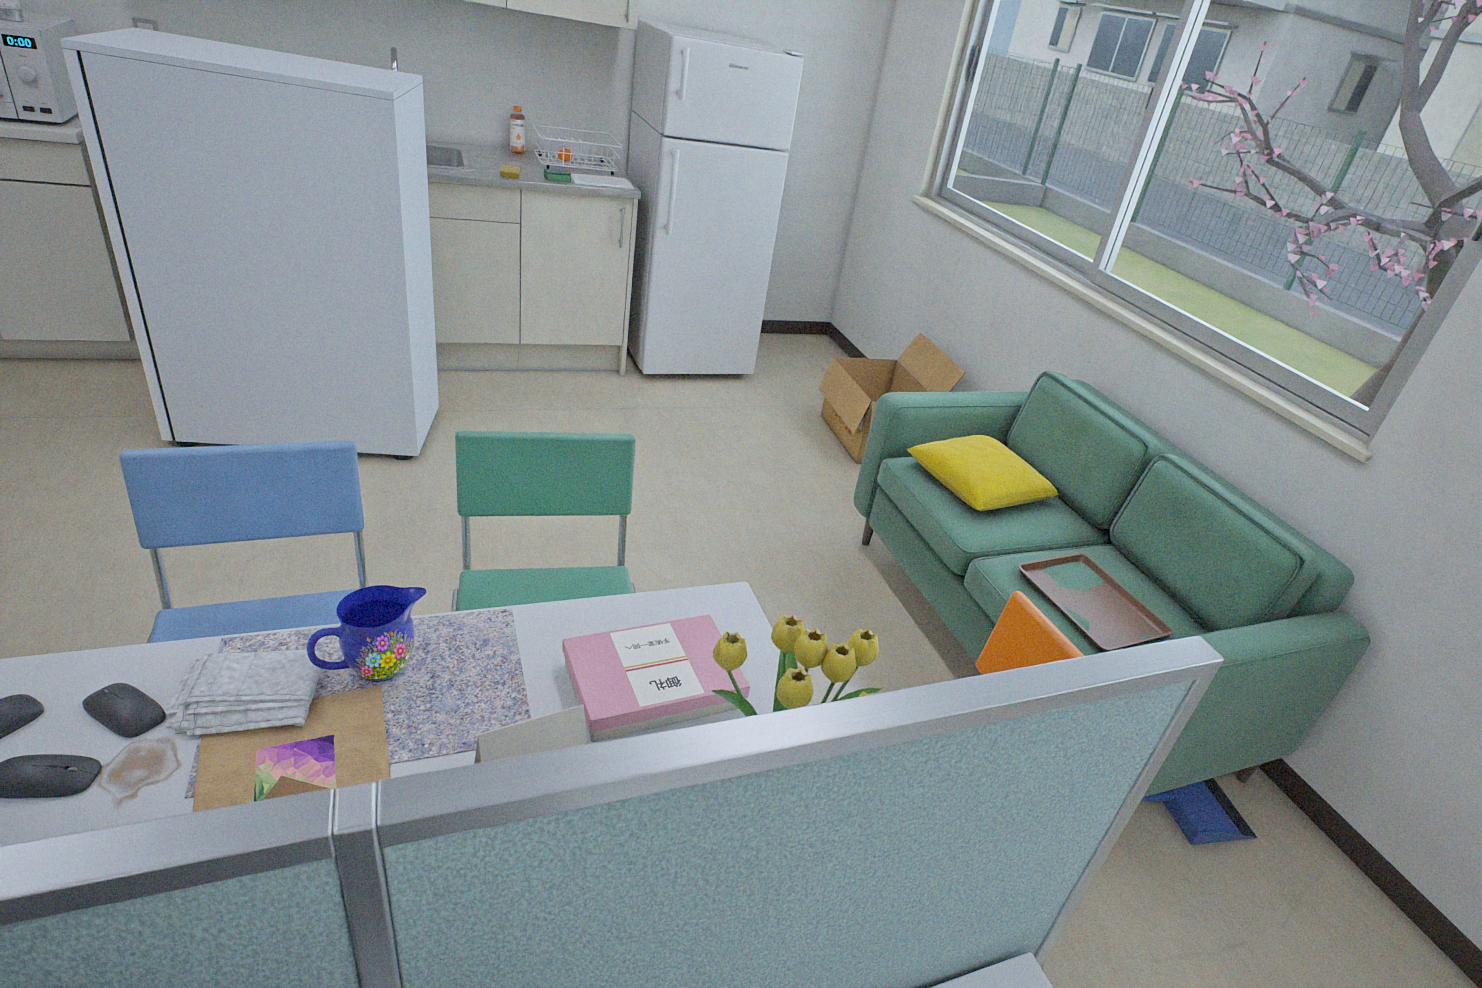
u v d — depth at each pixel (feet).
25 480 8.250
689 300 12.280
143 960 1.629
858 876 2.543
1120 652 2.585
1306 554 6.637
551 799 1.806
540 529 9.126
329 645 4.159
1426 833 6.651
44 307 9.755
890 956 2.958
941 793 2.457
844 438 12.075
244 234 8.132
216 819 1.601
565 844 1.928
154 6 9.865
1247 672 6.151
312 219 8.171
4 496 7.999
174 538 5.163
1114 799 2.952
